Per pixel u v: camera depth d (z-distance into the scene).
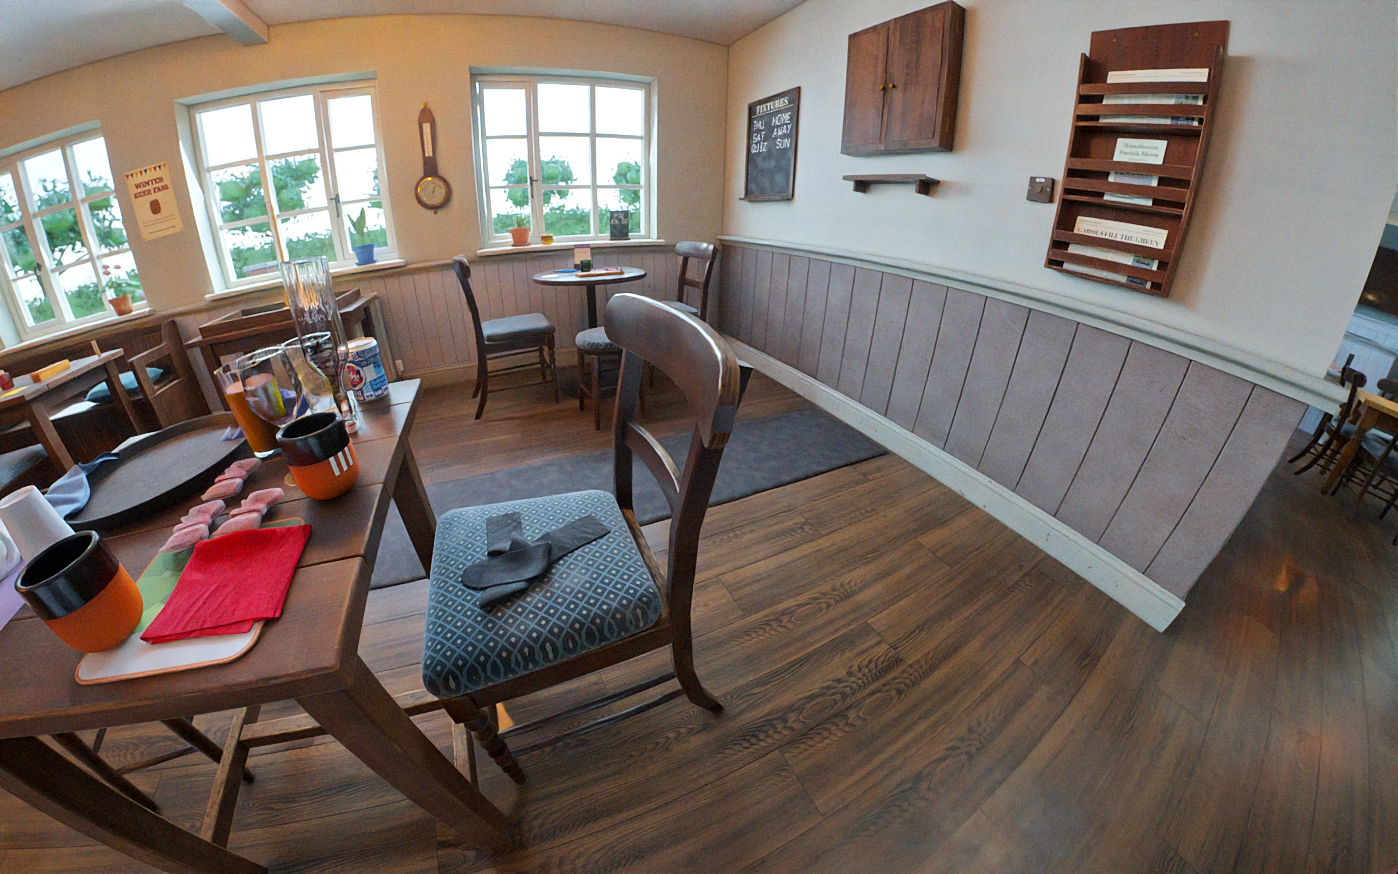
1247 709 0.657
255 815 0.538
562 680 0.618
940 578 1.286
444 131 2.075
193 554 0.305
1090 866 0.495
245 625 0.260
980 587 1.236
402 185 2.108
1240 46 0.495
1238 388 0.739
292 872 0.472
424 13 1.698
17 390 0.829
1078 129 0.940
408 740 0.414
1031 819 0.611
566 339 3.030
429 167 2.112
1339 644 0.696
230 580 0.296
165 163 1.378
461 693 0.518
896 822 0.662
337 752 0.712
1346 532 1.173
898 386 1.969
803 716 0.900
